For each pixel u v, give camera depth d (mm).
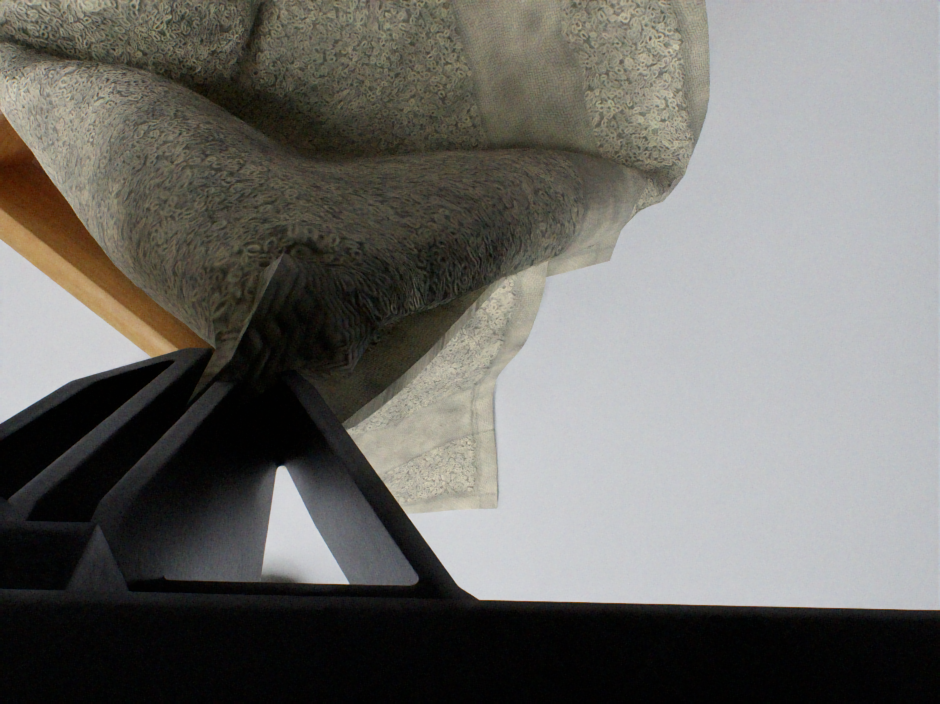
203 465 72
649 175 226
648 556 363
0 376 340
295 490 356
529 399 337
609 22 228
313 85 252
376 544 72
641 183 216
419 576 64
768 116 294
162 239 115
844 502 350
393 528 67
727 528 357
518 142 241
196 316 104
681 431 340
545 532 360
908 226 307
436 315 174
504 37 239
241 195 112
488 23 240
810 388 332
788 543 359
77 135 158
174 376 84
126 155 135
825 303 318
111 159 139
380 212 116
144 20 211
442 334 166
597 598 372
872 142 296
